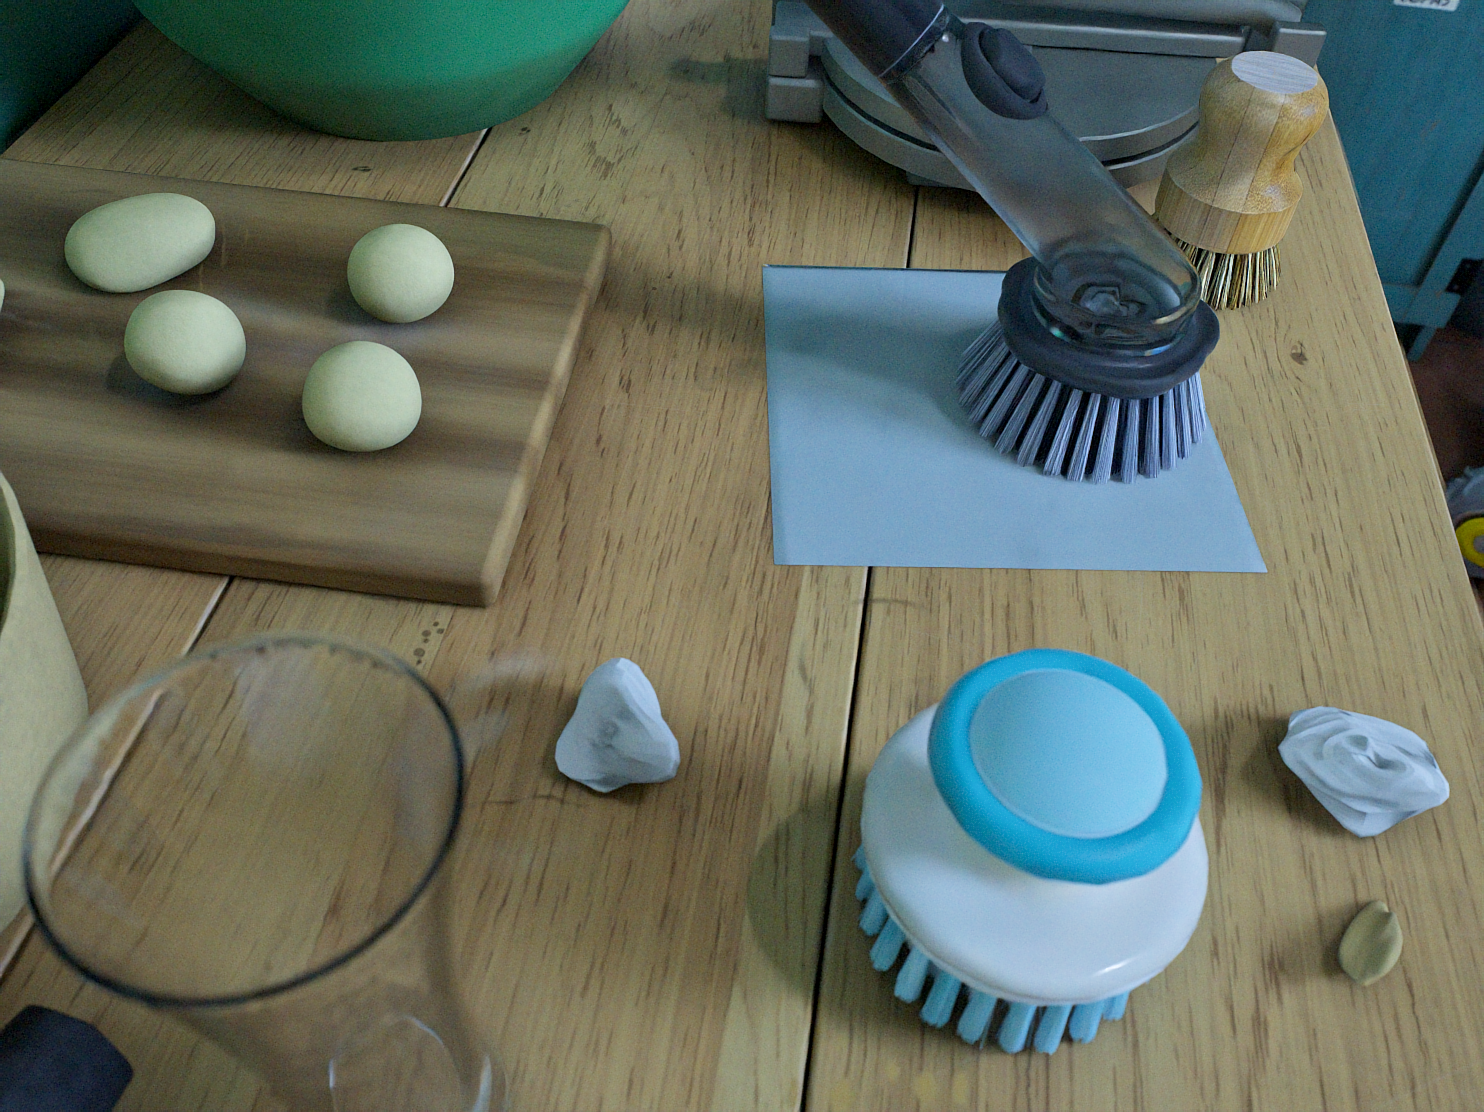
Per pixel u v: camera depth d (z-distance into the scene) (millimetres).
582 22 546
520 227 516
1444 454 1573
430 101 546
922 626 407
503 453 428
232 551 396
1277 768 377
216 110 596
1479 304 1704
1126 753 277
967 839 304
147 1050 308
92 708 372
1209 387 493
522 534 426
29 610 309
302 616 399
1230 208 496
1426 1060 320
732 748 373
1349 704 394
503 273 495
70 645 368
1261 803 368
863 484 448
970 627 407
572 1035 315
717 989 324
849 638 402
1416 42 1377
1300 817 366
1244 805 368
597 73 635
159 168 562
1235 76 476
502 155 581
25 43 597
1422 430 481
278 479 416
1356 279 545
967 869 300
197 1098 301
